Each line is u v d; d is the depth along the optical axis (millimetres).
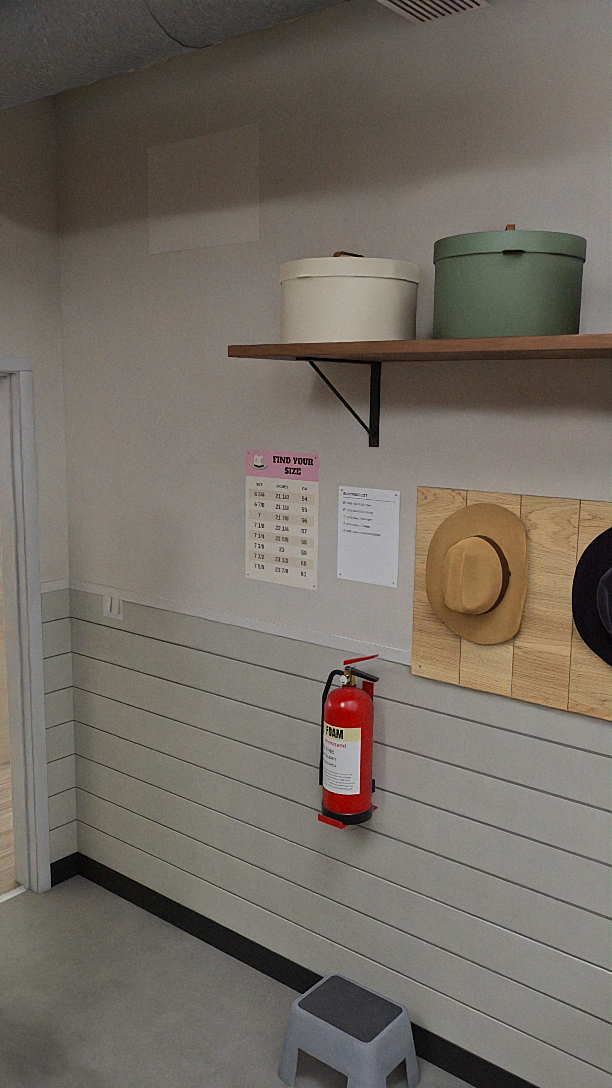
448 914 2653
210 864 3281
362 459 2655
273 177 2736
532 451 2322
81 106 3233
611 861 2318
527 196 2250
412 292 2292
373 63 2476
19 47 1990
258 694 3029
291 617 2901
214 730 3183
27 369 3345
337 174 2592
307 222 2677
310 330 2242
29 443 3383
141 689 3406
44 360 3409
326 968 2983
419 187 2434
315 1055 2606
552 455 2290
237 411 2940
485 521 2387
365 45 2485
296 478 2814
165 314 3094
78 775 3723
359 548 2695
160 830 3435
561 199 2198
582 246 1988
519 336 1883
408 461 2558
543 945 2470
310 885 2983
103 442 3379
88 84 3180
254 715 3052
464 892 2610
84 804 3721
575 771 2350
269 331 2817
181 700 3273
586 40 2117
